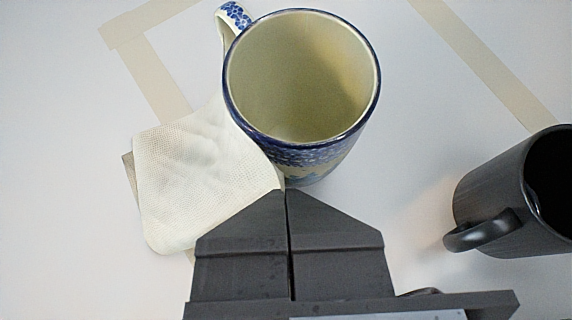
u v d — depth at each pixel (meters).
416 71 0.370
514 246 0.268
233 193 0.223
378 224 0.325
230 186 0.225
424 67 0.371
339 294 0.095
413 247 0.319
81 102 0.361
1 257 0.317
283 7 0.393
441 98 0.361
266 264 0.102
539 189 0.321
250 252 0.103
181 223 0.267
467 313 0.089
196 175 0.271
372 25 0.386
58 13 0.392
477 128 0.351
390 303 0.089
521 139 0.348
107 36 0.383
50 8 0.395
